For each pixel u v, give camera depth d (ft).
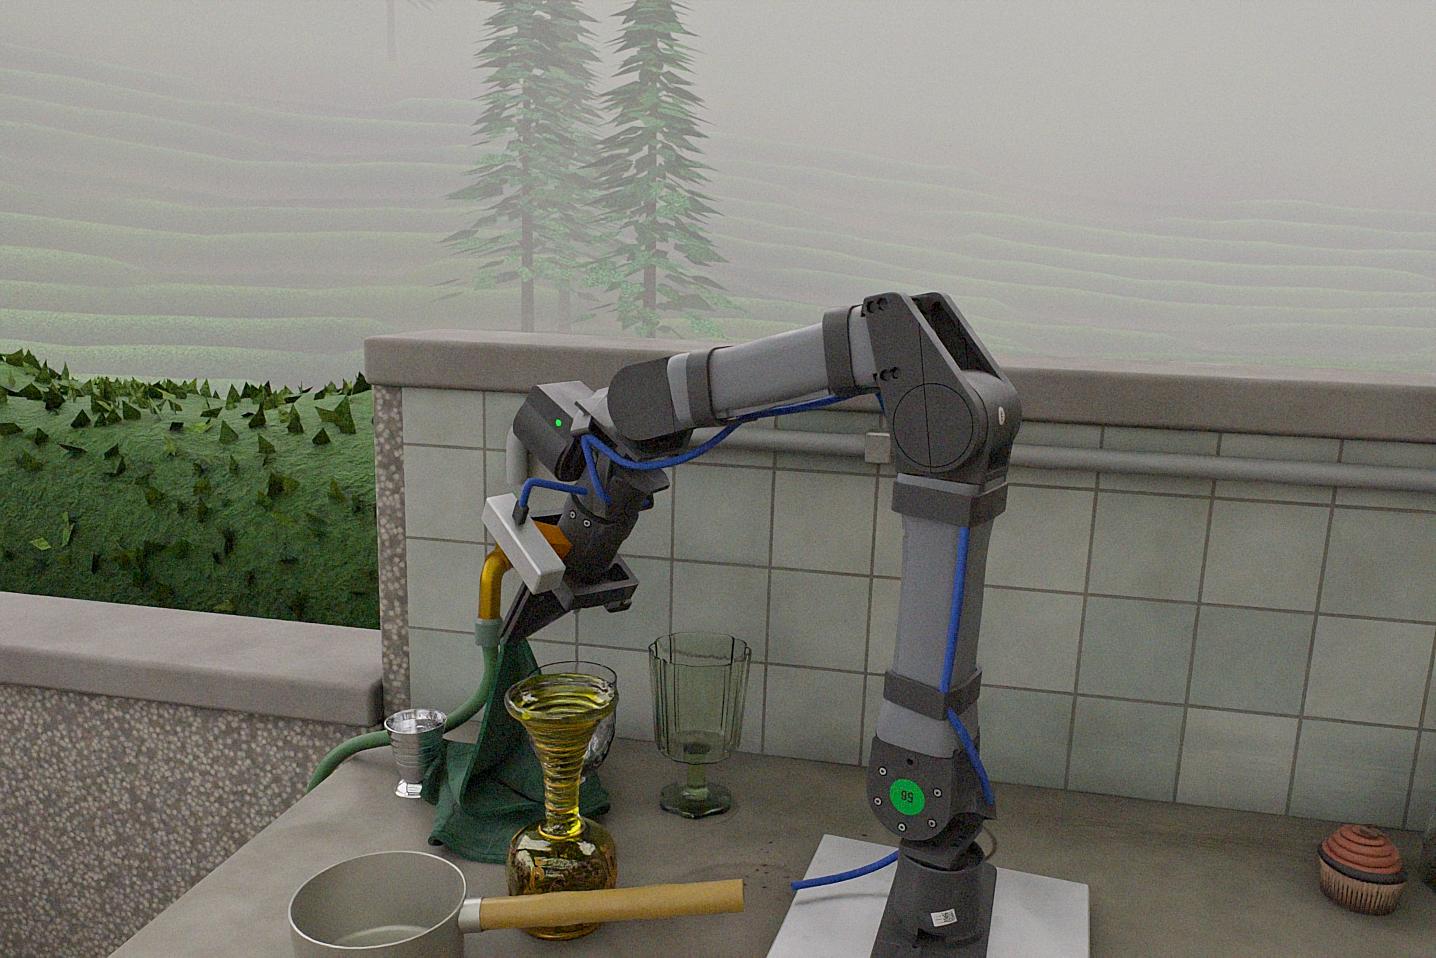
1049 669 3.370
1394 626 3.145
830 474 3.389
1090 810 3.313
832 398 2.618
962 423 2.200
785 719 3.577
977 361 2.445
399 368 3.574
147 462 5.737
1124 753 3.374
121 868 4.292
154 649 4.134
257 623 4.463
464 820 3.035
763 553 3.482
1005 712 3.424
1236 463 3.082
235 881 2.793
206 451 5.818
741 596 3.525
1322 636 3.190
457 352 3.523
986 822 3.220
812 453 3.388
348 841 3.002
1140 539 3.240
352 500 5.362
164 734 4.126
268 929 2.598
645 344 3.626
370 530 5.364
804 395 2.482
